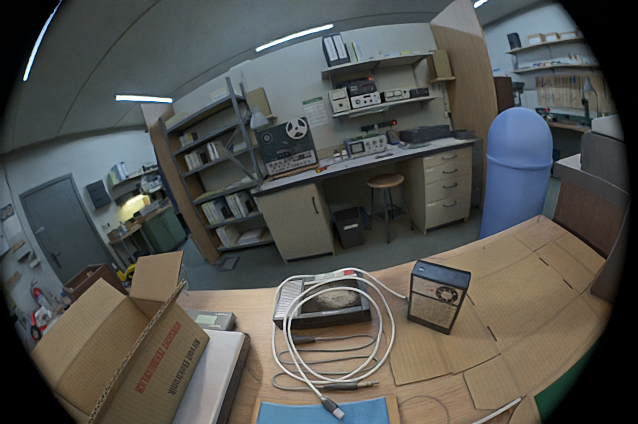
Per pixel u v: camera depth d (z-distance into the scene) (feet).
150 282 0.853
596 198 0.393
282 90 5.667
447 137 4.823
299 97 5.736
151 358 0.477
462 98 4.464
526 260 0.741
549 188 4.036
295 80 5.506
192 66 6.551
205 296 1.464
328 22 6.383
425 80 5.061
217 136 6.357
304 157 5.238
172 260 0.894
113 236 6.456
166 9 2.706
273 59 5.229
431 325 0.712
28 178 2.464
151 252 8.226
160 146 5.313
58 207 4.091
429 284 0.639
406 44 4.622
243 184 6.150
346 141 5.417
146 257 0.979
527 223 0.983
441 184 4.343
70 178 4.819
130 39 2.927
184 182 6.145
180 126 5.699
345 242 5.613
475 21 2.428
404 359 0.645
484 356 0.471
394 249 4.993
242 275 5.850
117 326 0.677
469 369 0.465
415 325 0.785
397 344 0.729
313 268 5.327
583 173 0.495
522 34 3.635
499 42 5.418
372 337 0.814
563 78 2.634
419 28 4.280
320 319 0.924
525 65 4.565
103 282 0.793
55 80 1.761
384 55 4.898
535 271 0.642
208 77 8.435
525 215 2.321
